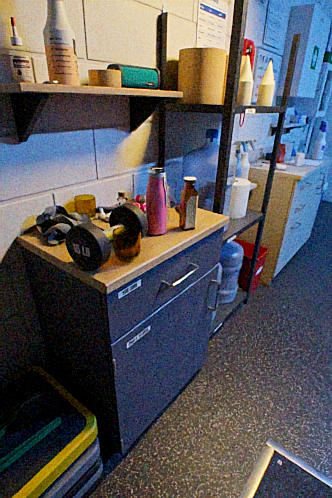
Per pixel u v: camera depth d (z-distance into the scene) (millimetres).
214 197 1268
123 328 852
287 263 2664
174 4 1153
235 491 1083
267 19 1729
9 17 741
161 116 1284
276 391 1473
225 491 1083
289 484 1096
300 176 1871
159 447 1222
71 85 735
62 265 817
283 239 2109
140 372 1023
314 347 1746
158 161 1397
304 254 2831
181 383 1382
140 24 1061
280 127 1566
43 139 924
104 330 817
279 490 1078
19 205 933
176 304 1068
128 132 1191
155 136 1323
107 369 899
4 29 742
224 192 1256
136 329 909
